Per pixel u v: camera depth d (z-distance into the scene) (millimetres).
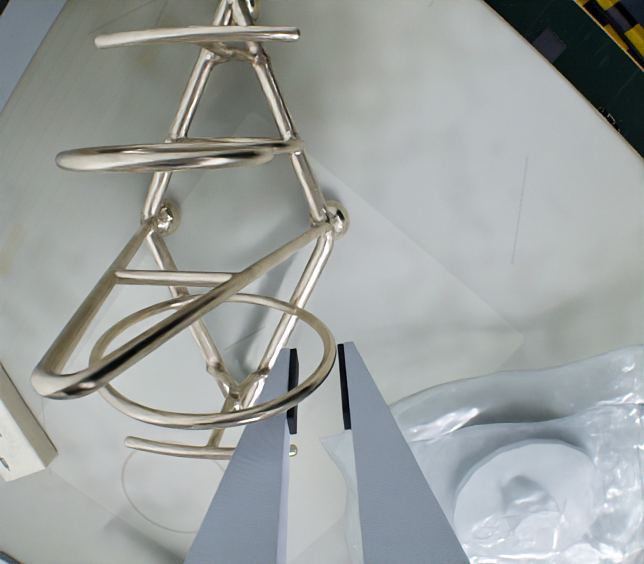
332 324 225
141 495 257
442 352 226
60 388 71
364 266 217
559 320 219
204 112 202
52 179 212
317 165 206
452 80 194
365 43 192
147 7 191
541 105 195
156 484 254
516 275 215
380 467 115
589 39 403
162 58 196
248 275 126
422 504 104
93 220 216
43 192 214
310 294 200
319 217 189
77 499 261
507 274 215
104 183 212
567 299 217
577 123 196
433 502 104
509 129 198
